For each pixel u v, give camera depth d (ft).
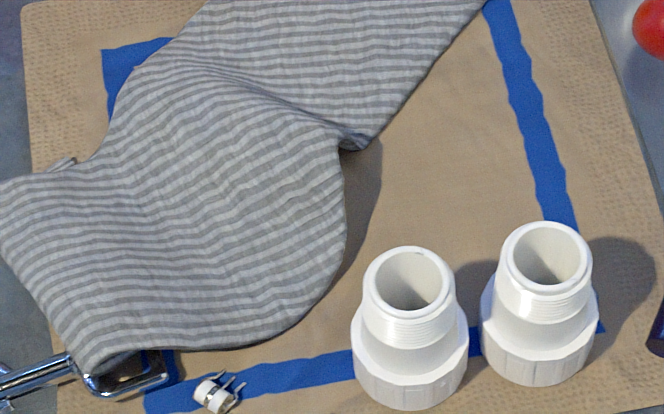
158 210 1.575
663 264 1.530
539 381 1.448
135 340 1.411
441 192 1.591
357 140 1.609
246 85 1.625
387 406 1.456
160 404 1.473
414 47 1.681
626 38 3.709
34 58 1.718
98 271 1.464
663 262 1.531
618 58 3.821
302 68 1.672
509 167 1.603
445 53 1.691
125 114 1.625
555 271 1.427
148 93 1.617
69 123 1.665
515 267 1.341
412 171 1.607
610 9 3.813
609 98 1.646
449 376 1.416
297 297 1.515
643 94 3.646
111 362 1.441
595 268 1.531
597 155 1.606
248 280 1.526
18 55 4.234
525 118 1.637
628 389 1.456
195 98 1.591
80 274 1.457
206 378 1.461
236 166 1.555
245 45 1.695
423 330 1.338
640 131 3.725
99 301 1.432
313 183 1.517
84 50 1.720
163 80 1.628
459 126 1.636
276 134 1.534
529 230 1.362
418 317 1.321
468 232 1.562
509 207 1.576
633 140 1.614
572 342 1.414
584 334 1.418
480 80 1.668
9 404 1.456
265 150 1.537
